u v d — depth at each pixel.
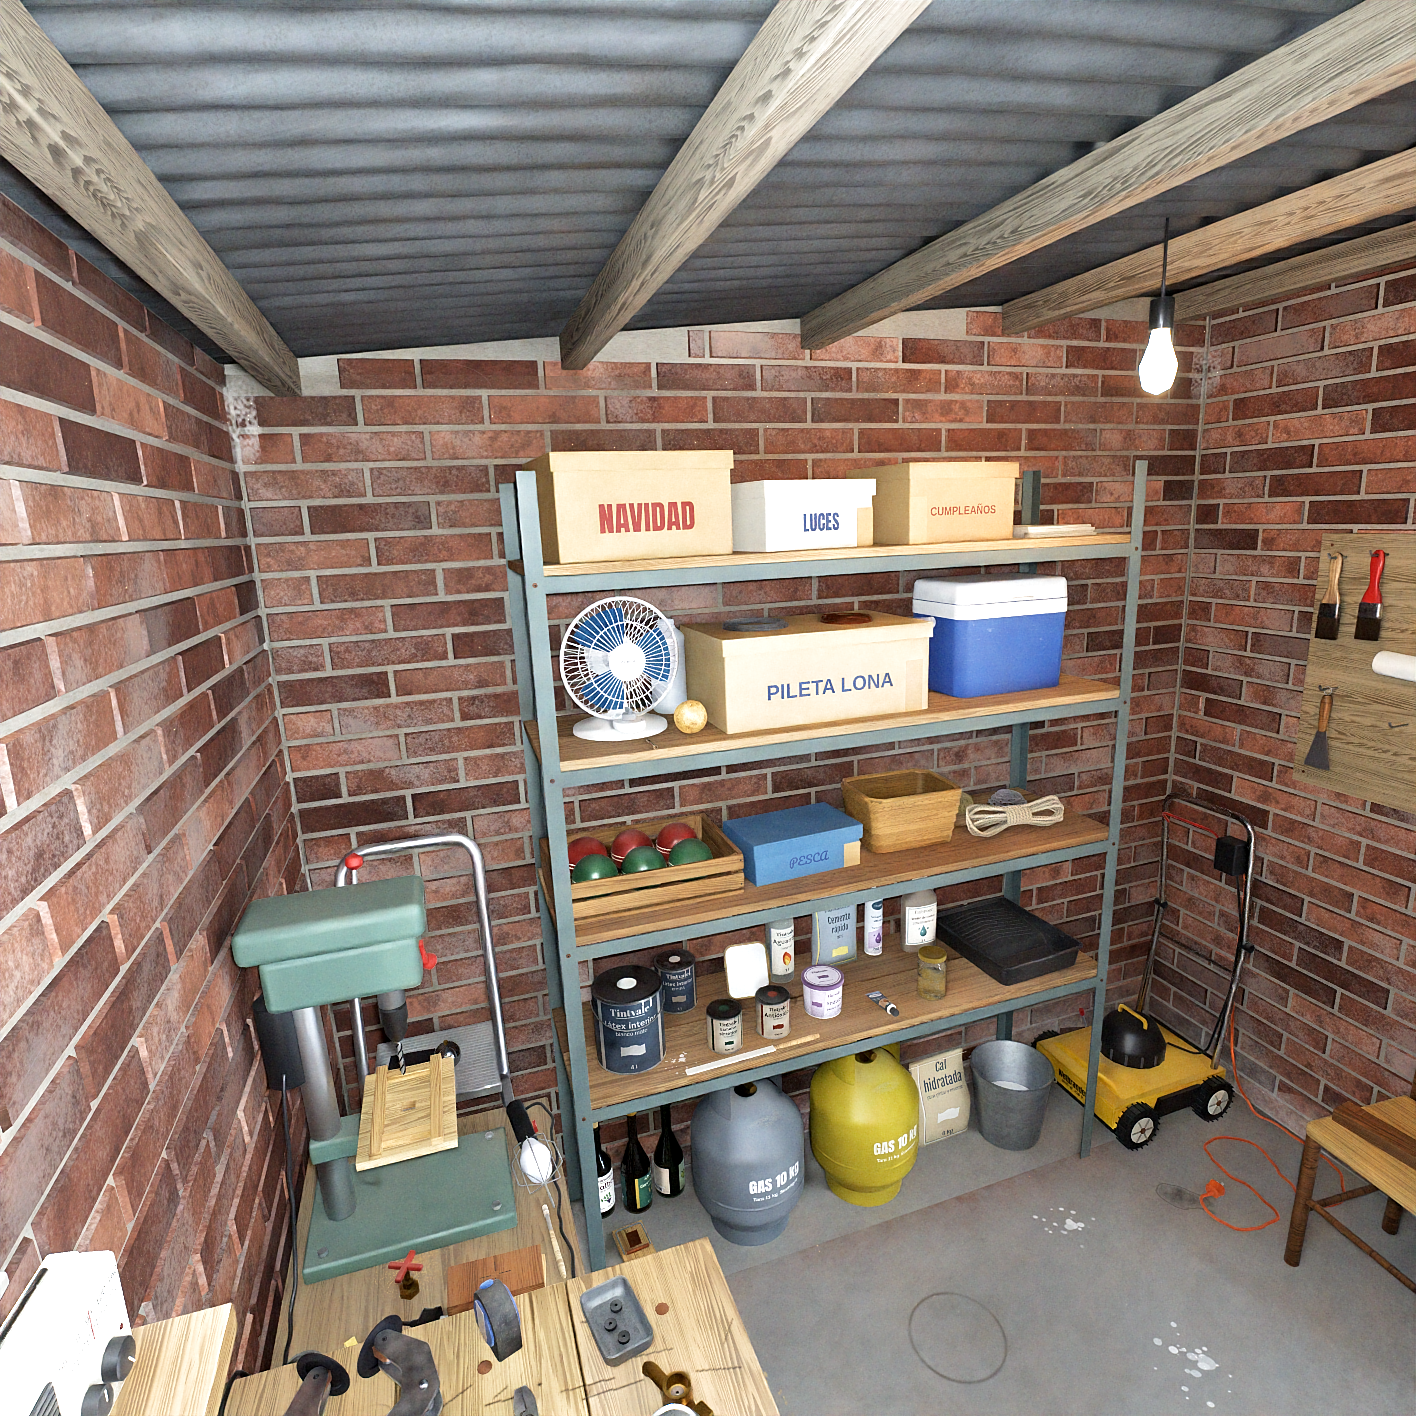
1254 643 2.332
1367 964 2.117
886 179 1.110
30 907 0.689
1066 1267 1.984
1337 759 2.121
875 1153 2.104
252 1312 1.110
